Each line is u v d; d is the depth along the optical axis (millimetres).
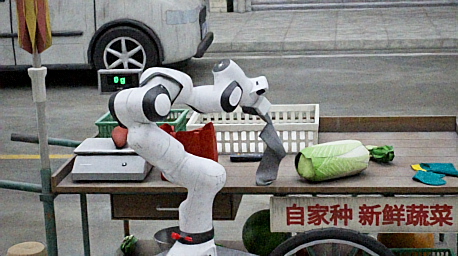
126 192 3663
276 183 3558
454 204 3514
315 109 4250
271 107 4268
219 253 3378
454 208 3517
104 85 3858
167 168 3063
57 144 4354
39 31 3487
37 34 3499
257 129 3931
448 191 3447
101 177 3639
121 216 3724
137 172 3619
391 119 4240
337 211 3573
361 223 3573
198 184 3101
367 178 3578
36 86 3551
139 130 2973
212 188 3094
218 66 3291
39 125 3596
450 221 3531
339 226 3586
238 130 3940
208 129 3722
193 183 3112
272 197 3591
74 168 3665
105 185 3612
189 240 3165
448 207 3519
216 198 3660
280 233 4050
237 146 4055
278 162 3578
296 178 3611
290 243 3497
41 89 3558
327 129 4285
